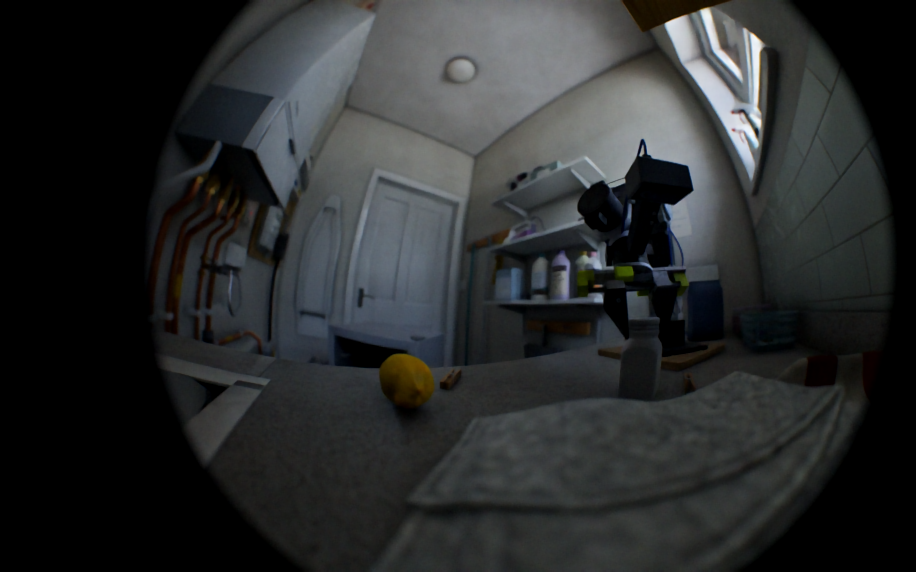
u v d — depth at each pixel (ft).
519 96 4.960
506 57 3.713
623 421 0.327
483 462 0.249
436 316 6.297
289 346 3.035
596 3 2.094
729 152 1.908
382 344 2.477
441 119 5.709
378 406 0.496
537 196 4.300
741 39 0.615
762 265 1.518
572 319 3.658
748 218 1.791
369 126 4.920
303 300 3.428
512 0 2.225
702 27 1.123
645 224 0.808
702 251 2.282
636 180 0.640
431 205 6.611
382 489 0.189
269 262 2.390
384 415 0.454
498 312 5.129
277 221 2.247
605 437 0.289
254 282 1.877
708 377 0.699
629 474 0.185
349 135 4.486
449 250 6.799
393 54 3.136
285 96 0.711
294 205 3.251
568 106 4.576
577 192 4.033
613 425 0.320
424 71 3.876
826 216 0.340
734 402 0.277
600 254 3.486
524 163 5.426
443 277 6.644
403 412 0.505
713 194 2.194
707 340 1.633
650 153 2.984
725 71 1.351
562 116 4.676
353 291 4.511
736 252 1.909
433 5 2.135
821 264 0.424
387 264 5.476
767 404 0.198
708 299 1.710
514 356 4.492
